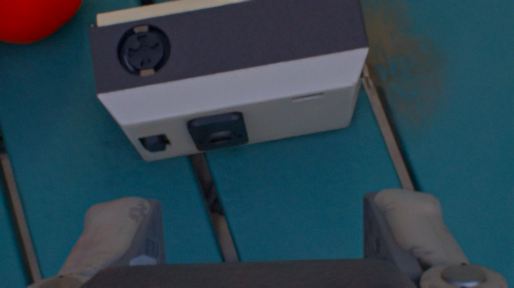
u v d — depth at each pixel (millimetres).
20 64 412
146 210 155
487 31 404
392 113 398
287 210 390
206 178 967
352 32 344
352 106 368
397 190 157
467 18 406
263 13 348
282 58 343
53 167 400
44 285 124
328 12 346
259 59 343
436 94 399
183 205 393
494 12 406
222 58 344
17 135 404
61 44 414
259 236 388
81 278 127
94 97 407
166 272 57
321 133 397
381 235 143
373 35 406
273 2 349
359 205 389
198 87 342
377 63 403
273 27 346
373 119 398
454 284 120
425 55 403
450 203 387
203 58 345
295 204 390
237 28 347
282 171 394
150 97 342
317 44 344
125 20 350
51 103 407
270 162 395
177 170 397
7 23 379
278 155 396
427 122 396
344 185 391
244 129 362
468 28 405
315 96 347
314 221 388
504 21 405
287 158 395
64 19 396
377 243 146
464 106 397
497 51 402
